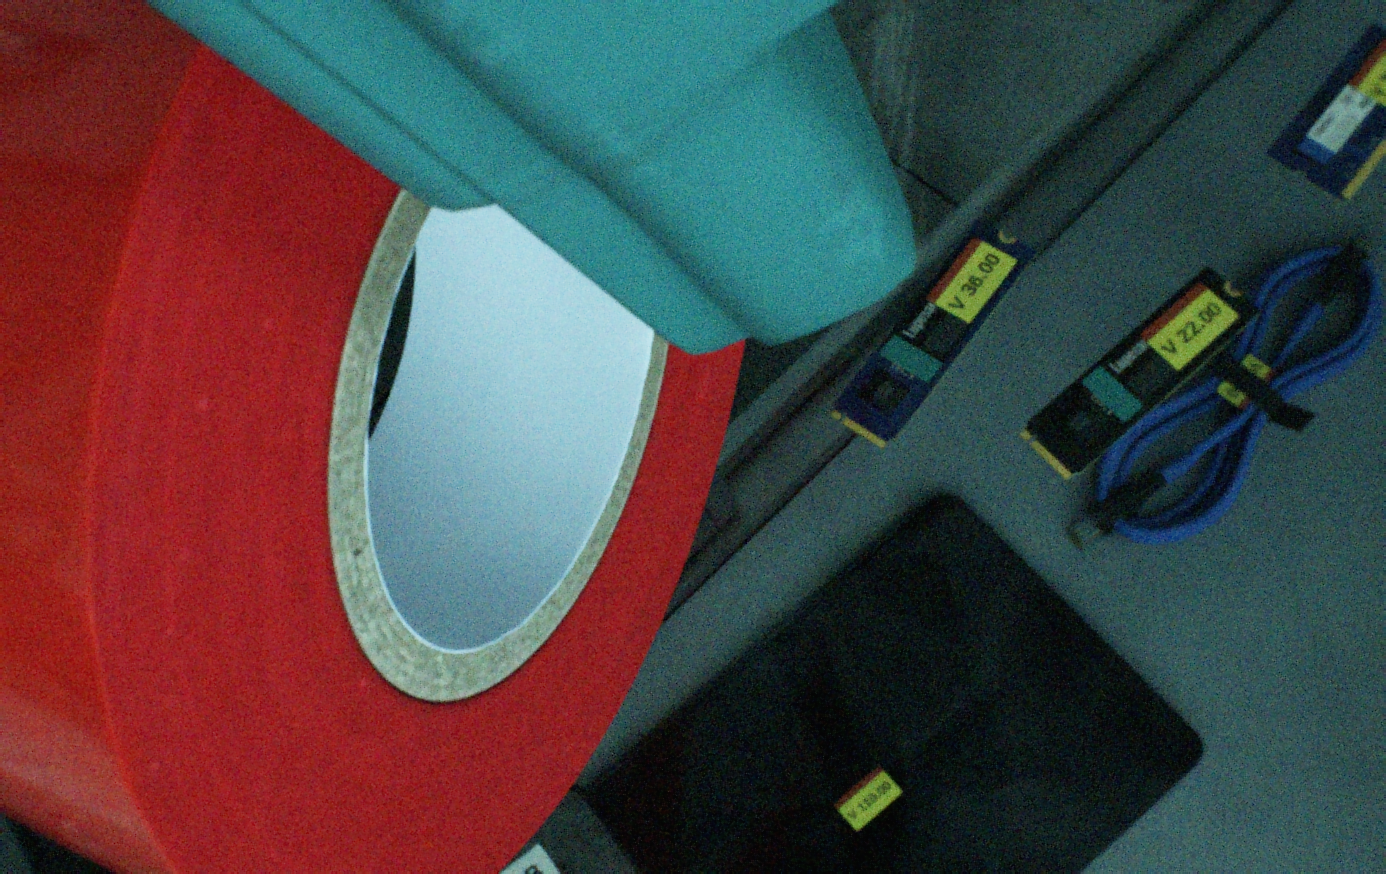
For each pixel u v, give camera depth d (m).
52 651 0.055
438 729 0.082
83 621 0.054
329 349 0.064
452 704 0.083
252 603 0.063
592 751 0.105
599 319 0.098
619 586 0.102
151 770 0.058
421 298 0.103
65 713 0.057
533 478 0.098
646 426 0.100
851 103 0.058
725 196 0.050
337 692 0.071
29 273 0.052
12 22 0.055
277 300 0.059
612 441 0.098
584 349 0.099
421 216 0.068
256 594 0.063
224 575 0.060
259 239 0.057
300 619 0.066
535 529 0.096
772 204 0.052
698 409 0.108
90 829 0.063
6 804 0.069
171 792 0.060
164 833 0.060
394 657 0.075
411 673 0.078
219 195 0.054
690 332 0.060
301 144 0.058
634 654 0.108
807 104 0.051
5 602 0.055
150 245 0.051
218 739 0.062
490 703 0.087
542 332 0.100
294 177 0.058
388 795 0.078
